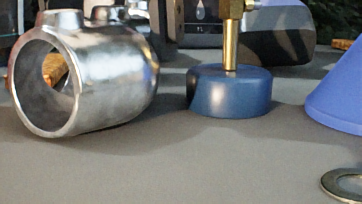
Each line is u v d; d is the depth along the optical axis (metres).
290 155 0.211
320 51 0.604
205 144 0.227
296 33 0.391
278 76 0.410
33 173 0.185
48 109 0.249
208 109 0.274
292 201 0.163
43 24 0.211
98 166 0.196
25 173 0.185
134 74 0.223
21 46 0.219
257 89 0.269
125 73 0.219
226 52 0.285
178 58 0.506
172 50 0.276
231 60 0.286
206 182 0.181
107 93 0.213
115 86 0.215
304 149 0.219
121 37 0.226
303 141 0.231
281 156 0.210
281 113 0.285
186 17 0.578
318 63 0.495
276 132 0.246
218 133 0.244
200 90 0.275
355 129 0.239
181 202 0.164
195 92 0.278
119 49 0.220
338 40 0.629
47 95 0.258
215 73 0.279
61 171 0.189
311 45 0.407
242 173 0.190
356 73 0.254
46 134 0.222
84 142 0.227
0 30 0.442
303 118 0.274
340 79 0.263
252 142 0.230
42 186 0.173
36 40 0.216
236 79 0.265
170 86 0.360
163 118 0.271
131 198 0.166
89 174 0.187
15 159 0.200
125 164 0.199
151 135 0.240
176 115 0.278
